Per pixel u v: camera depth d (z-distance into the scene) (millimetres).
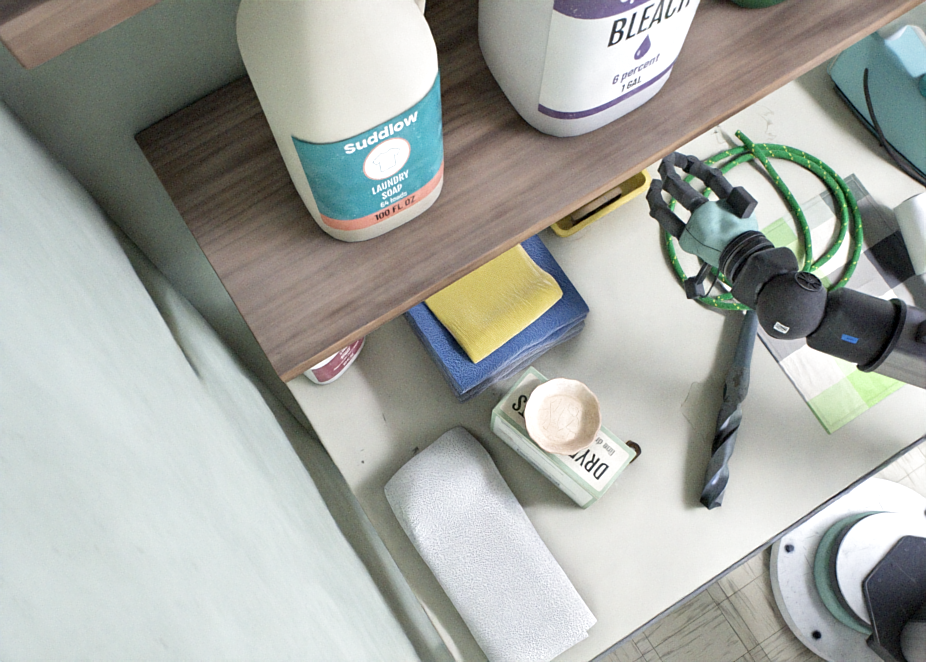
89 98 551
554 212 594
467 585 916
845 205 1035
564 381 867
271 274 581
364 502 964
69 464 250
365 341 1002
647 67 554
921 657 1566
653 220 1038
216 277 848
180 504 346
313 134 448
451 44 619
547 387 868
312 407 985
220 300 895
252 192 593
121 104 571
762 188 1049
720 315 1015
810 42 624
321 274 582
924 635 1554
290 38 406
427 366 997
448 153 602
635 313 1014
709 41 623
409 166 516
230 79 610
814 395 997
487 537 928
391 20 417
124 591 233
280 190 594
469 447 937
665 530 963
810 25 627
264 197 593
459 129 605
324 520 861
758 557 1820
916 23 956
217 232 587
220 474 468
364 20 406
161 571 273
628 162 602
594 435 855
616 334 1009
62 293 366
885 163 1059
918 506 1799
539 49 519
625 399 993
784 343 1009
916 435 990
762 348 1008
